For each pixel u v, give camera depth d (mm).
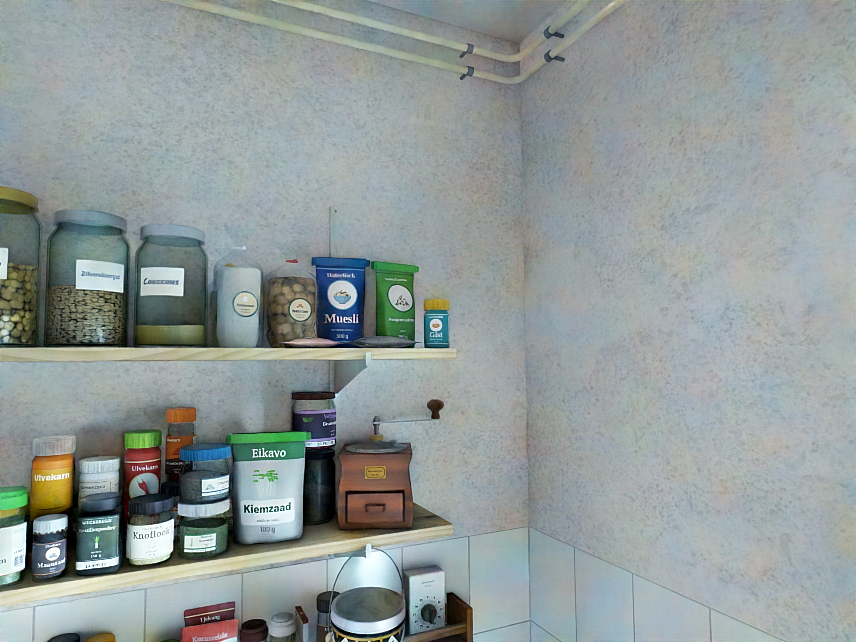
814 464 694
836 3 682
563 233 1142
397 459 921
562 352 1137
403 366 1125
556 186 1166
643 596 932
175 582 926
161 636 911
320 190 1074
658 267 920
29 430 854
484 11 1181
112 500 741
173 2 946
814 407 696
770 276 750
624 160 994
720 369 814
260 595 980
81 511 785
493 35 1269
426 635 1018
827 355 683
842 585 663
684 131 880
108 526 731
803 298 710
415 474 1121
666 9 917
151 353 760
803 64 717
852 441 657
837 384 673
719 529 810
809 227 706
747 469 773
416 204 1160
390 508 912
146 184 945
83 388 888
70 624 859
